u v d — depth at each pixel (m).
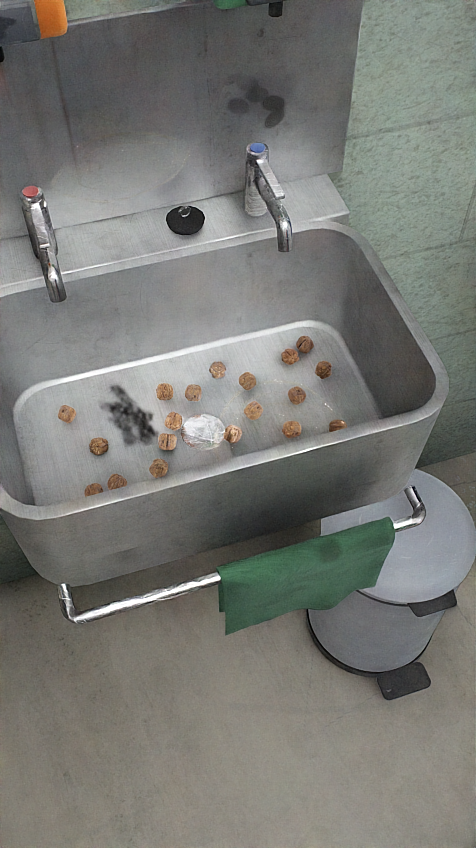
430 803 1.380
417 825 1.360
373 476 0.866
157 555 0.861
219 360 1.045
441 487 1.314
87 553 0.806
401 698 1.484
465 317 1.379
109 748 1.433
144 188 0.950
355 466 0.833
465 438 1.737
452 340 1.422
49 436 0.974
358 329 1.003
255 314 1.044
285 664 1.521
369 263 0.925
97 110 0.853
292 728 1.453
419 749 1.432
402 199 1.110
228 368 1.037
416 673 1.467
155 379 1.026
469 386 1.567
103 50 0.803
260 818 1.366
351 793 1.389
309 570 0.875
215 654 1.533
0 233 0.938
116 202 0.954
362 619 1.312
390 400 0.957
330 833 1.353
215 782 1.400
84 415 0.993
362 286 0.960
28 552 0.815
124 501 0.744
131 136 0.890
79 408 0.999
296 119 0.939
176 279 0.955
